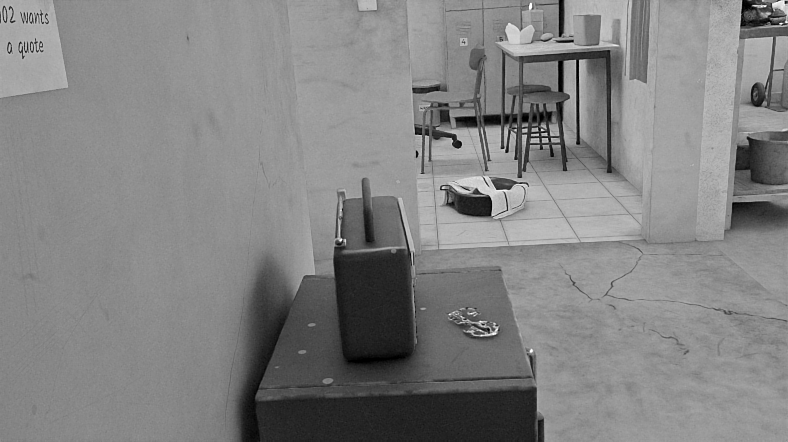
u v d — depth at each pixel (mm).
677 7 2949
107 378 518
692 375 2166
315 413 836
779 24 3118
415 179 3190
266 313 1010
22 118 427
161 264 630
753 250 3090
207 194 770
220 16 858
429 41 6341
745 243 3174
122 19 577
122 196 558
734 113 3196
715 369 2191
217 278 790
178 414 654
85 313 490
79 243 487
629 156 4213
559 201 3951
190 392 687
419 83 6185
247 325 905
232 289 846
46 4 461
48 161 453
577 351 2346
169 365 637
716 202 3182
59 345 455
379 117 3114
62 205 467
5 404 397
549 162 4818
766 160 3367
